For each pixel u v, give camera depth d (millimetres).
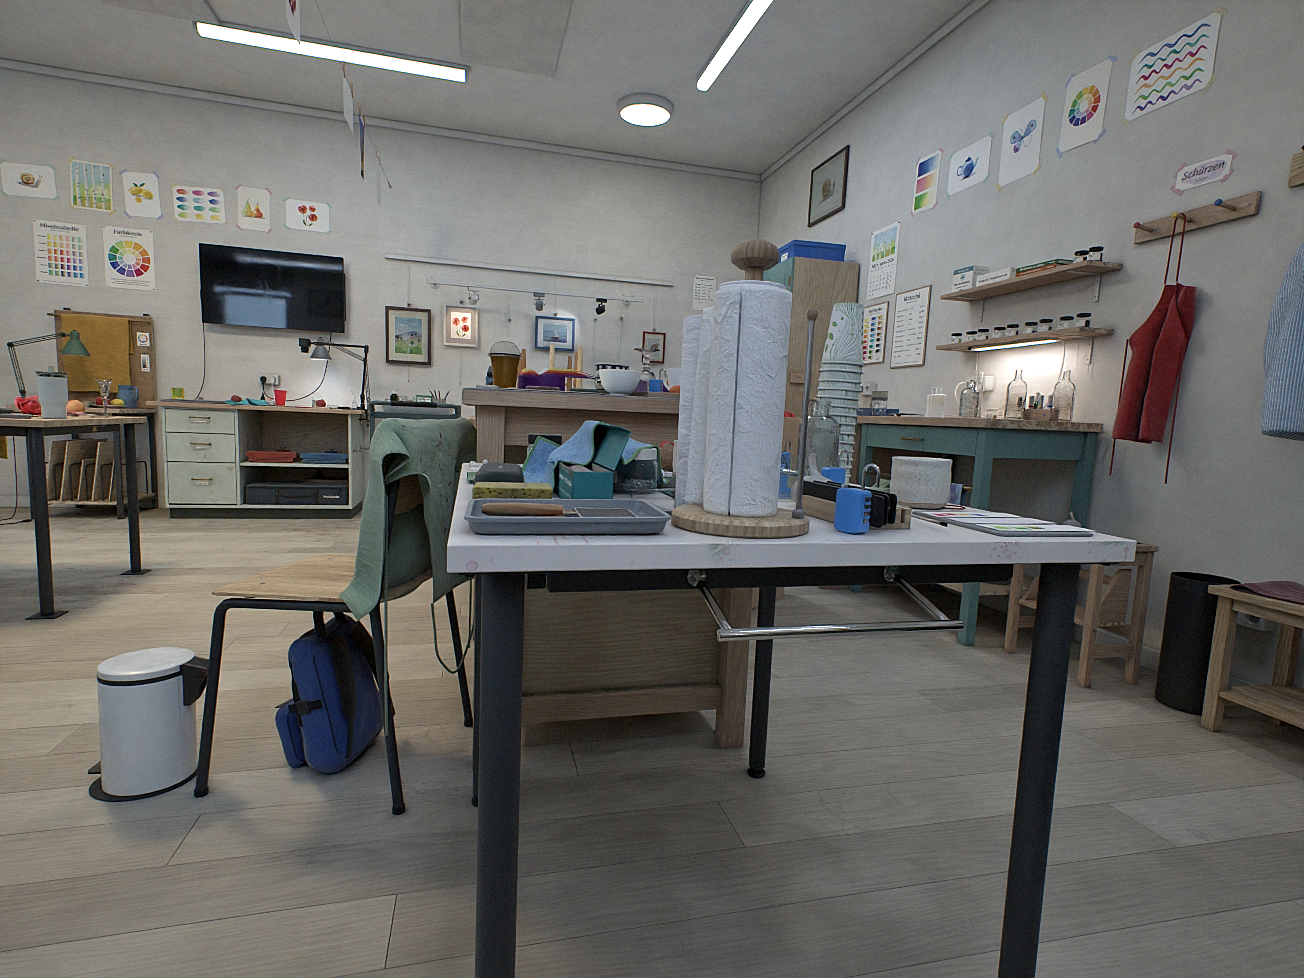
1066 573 796
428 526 1410
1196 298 2411
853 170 4577
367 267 5326
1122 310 2678
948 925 1193
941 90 3732
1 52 4534
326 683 1557
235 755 1652
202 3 3767
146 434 5093
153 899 1178
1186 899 1295
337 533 4462
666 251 5903
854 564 686
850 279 4461
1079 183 2877
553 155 5571
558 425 1585
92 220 4852
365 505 1385
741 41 3797
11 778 1527
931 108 3810
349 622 1695
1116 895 1294
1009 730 1971
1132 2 2670
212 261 4972
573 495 804
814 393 4497
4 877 1222
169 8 3835
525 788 1556
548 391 1570
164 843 1324
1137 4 2650
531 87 4592
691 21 3753
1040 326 2906
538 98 4747
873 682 2286
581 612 1693
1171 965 1133
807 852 1372
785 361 706
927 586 3696
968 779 1686
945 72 3703
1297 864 1422
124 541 3960
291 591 1447
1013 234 3218
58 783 1513
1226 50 2339
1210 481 2357
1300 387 1970
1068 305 2917
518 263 5605
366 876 1250
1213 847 1463
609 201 5728
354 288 5321
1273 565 2175
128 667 1455
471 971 1052
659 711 1741
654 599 1738
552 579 685
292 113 5074
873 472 3362
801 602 3253
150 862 1270
